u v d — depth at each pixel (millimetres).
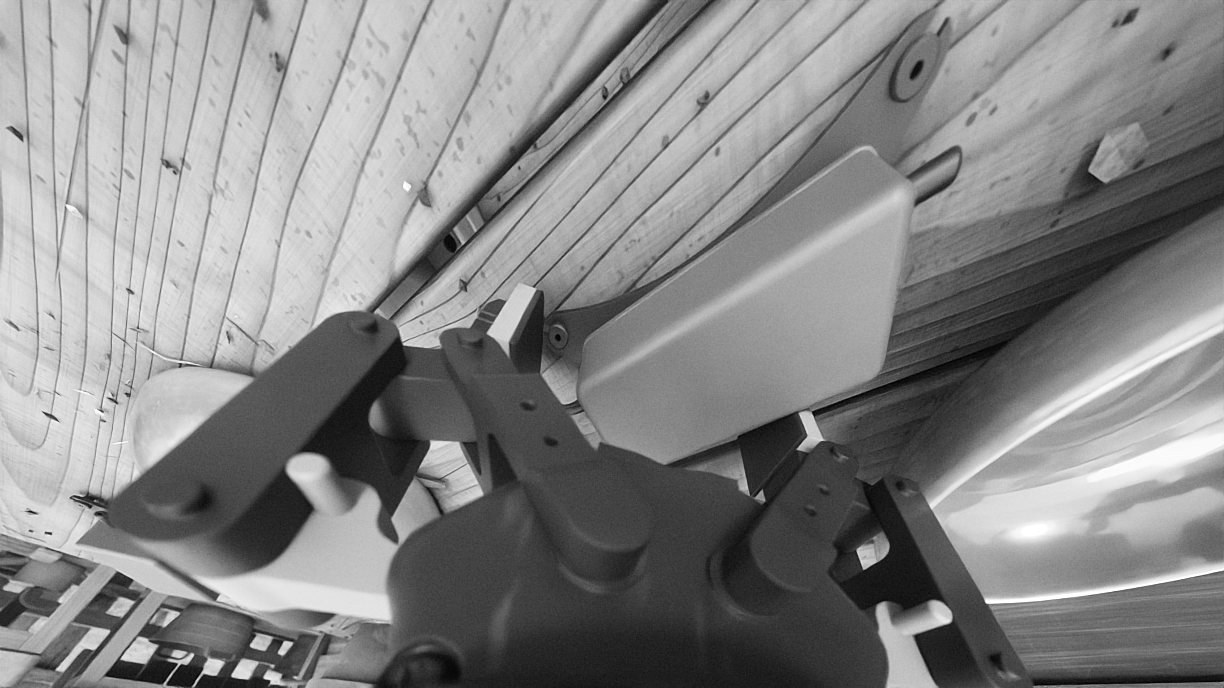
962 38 56
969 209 73
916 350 98
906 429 120
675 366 78
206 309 102
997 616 249
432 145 71
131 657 4797
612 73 319
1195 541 100
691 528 55
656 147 69
